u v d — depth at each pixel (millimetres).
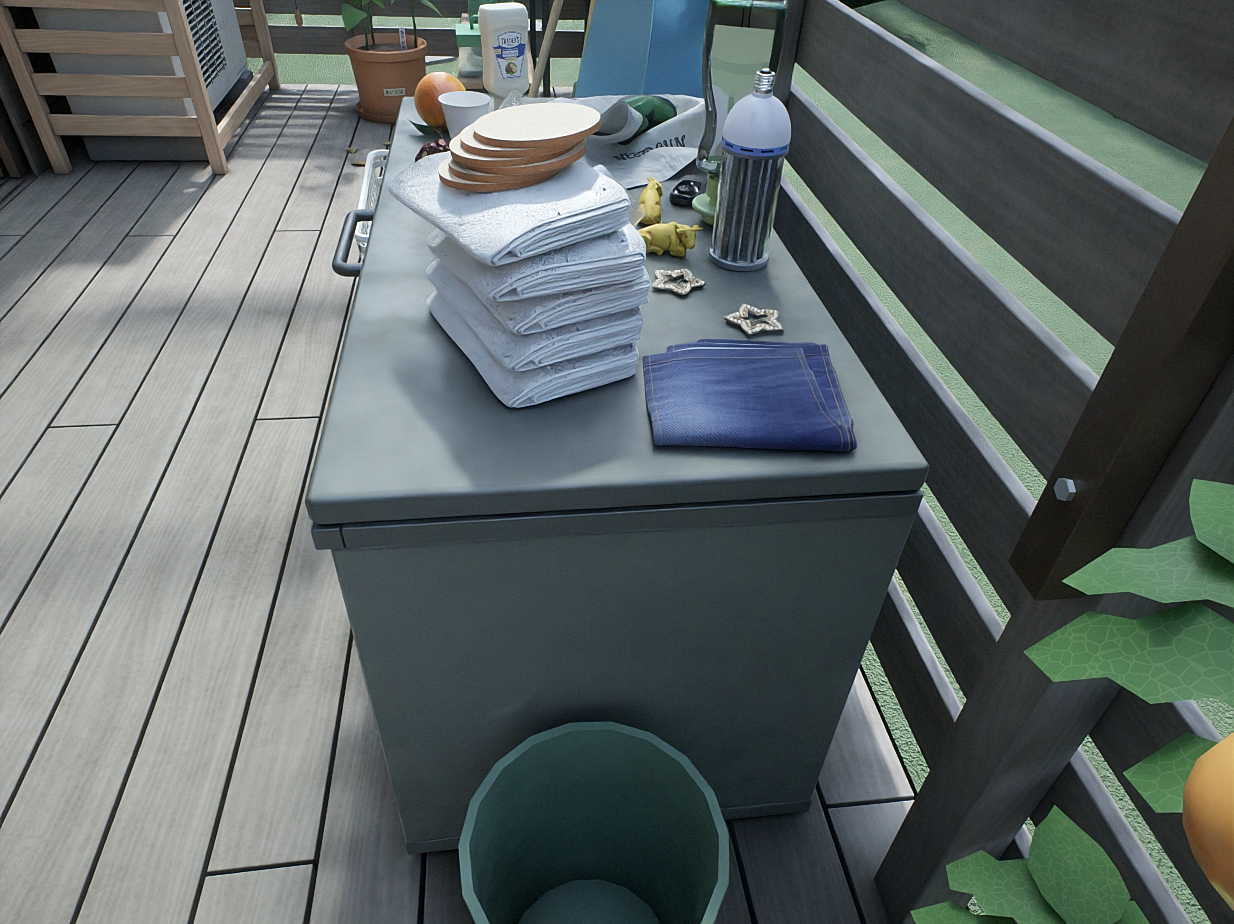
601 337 670
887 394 982
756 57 846
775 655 777
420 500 594
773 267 894
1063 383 671
